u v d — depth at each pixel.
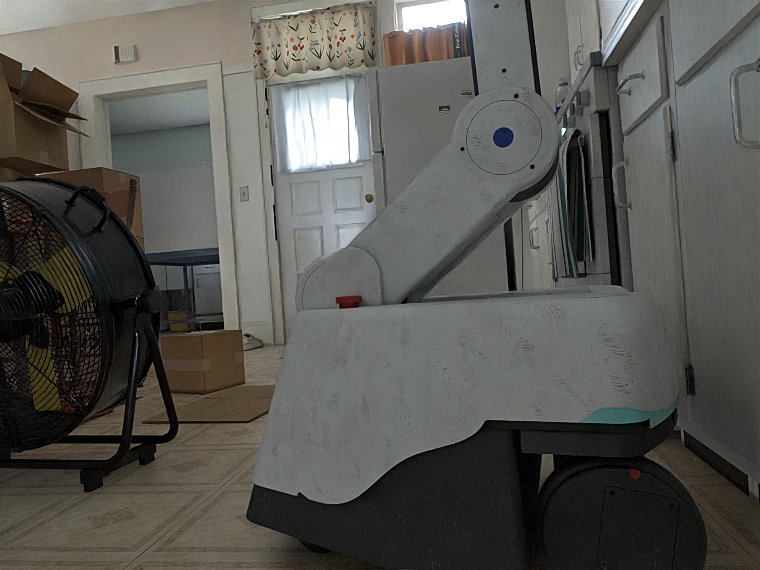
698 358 0.925
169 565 0.875
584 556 0.662
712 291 0.853
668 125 1.002
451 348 0.713
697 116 0.861
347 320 0.807
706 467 1.127
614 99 1.307
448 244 0.862
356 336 0.790
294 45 4.273
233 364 2.547
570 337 0.649
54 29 4.711
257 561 0.867
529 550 0.686
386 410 0.736
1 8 4.370
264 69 4.356
